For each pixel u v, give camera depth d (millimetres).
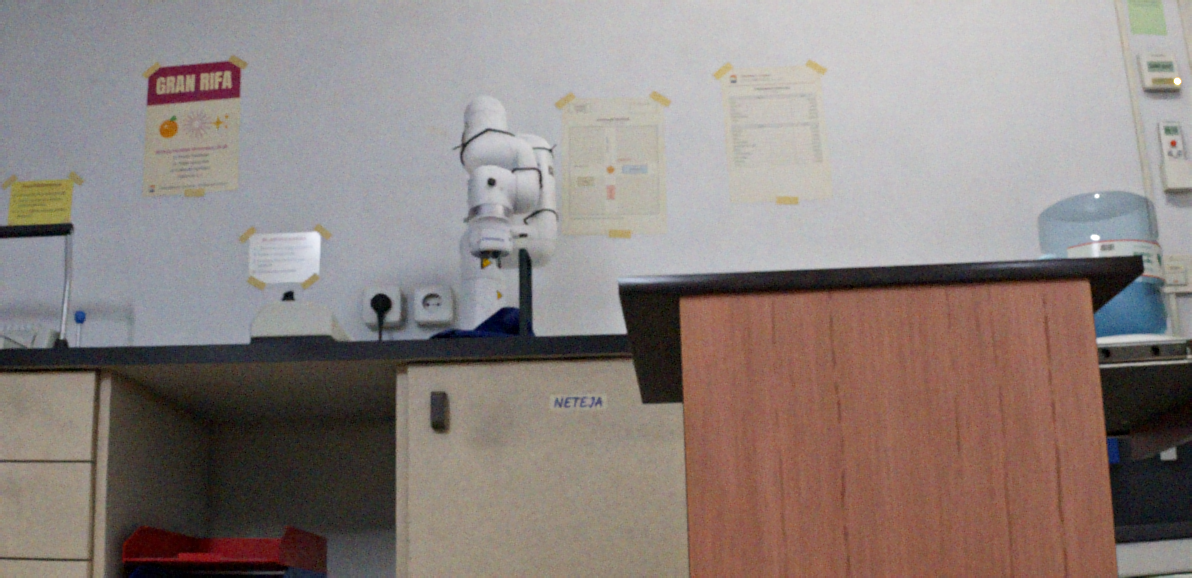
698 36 2827
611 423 2023
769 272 1128
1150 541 2181
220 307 2694
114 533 2053
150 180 2769
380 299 2632
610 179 2746
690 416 1109
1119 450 2330
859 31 2823
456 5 2858
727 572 1074
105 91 2827
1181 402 1381
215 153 2781
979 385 1099
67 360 2043
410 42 2838
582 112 2786
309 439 2597
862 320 1120
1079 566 1055
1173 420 1436
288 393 2302
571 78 2807
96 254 2730
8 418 2042
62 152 2792
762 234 2710
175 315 2691
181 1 2879
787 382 1111
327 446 2592
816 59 2808
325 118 2797
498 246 2283
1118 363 1119
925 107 2775
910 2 2839
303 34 2849
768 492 1088
